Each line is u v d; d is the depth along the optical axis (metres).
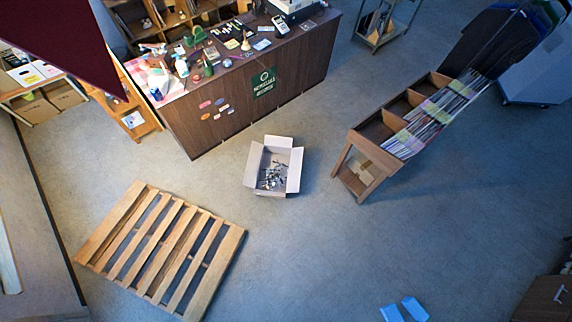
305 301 1.984
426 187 2.498
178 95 1.827
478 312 1.977
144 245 2.159
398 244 2.219
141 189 2.294
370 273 2.096
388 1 2.886
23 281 1.565
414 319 1.943
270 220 2.295
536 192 2.502
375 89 3.145
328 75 3.246
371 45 3.394
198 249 2.155
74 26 0.079
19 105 2.549
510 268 2.144
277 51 2.193
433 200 2.432
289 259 2.134
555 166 2.657
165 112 1.862
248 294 1.997
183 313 1.923
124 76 2.046
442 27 3.825
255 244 2.187
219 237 2.209
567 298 1.675
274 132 2.780
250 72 2.158
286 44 2.181
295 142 2.722
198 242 2.183
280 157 2.617
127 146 2.643
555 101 2.889
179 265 1.988
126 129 2.430
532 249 2.227
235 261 2.115
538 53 2.619
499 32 1.699
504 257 2.187
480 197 2.460
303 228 2.266
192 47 2.094
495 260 2.173
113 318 1.896
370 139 1.898
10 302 1.405
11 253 1.578
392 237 2.247
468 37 1.986
